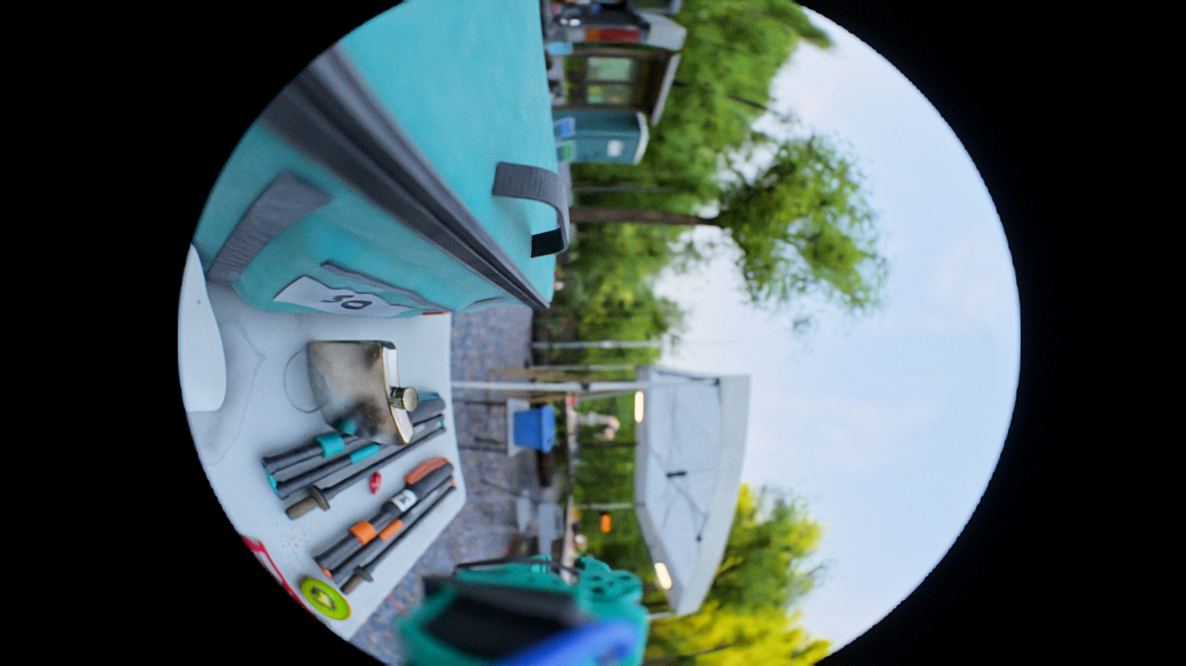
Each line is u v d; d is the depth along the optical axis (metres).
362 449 0.198
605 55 2.185
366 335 0.251
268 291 0.067
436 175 0.065
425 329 0.401
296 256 0.064
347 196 0.053
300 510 0.071
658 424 4.416
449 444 0.448
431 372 0.417
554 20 0.414
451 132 0.060
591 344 4.668
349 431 0.162
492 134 0.098
